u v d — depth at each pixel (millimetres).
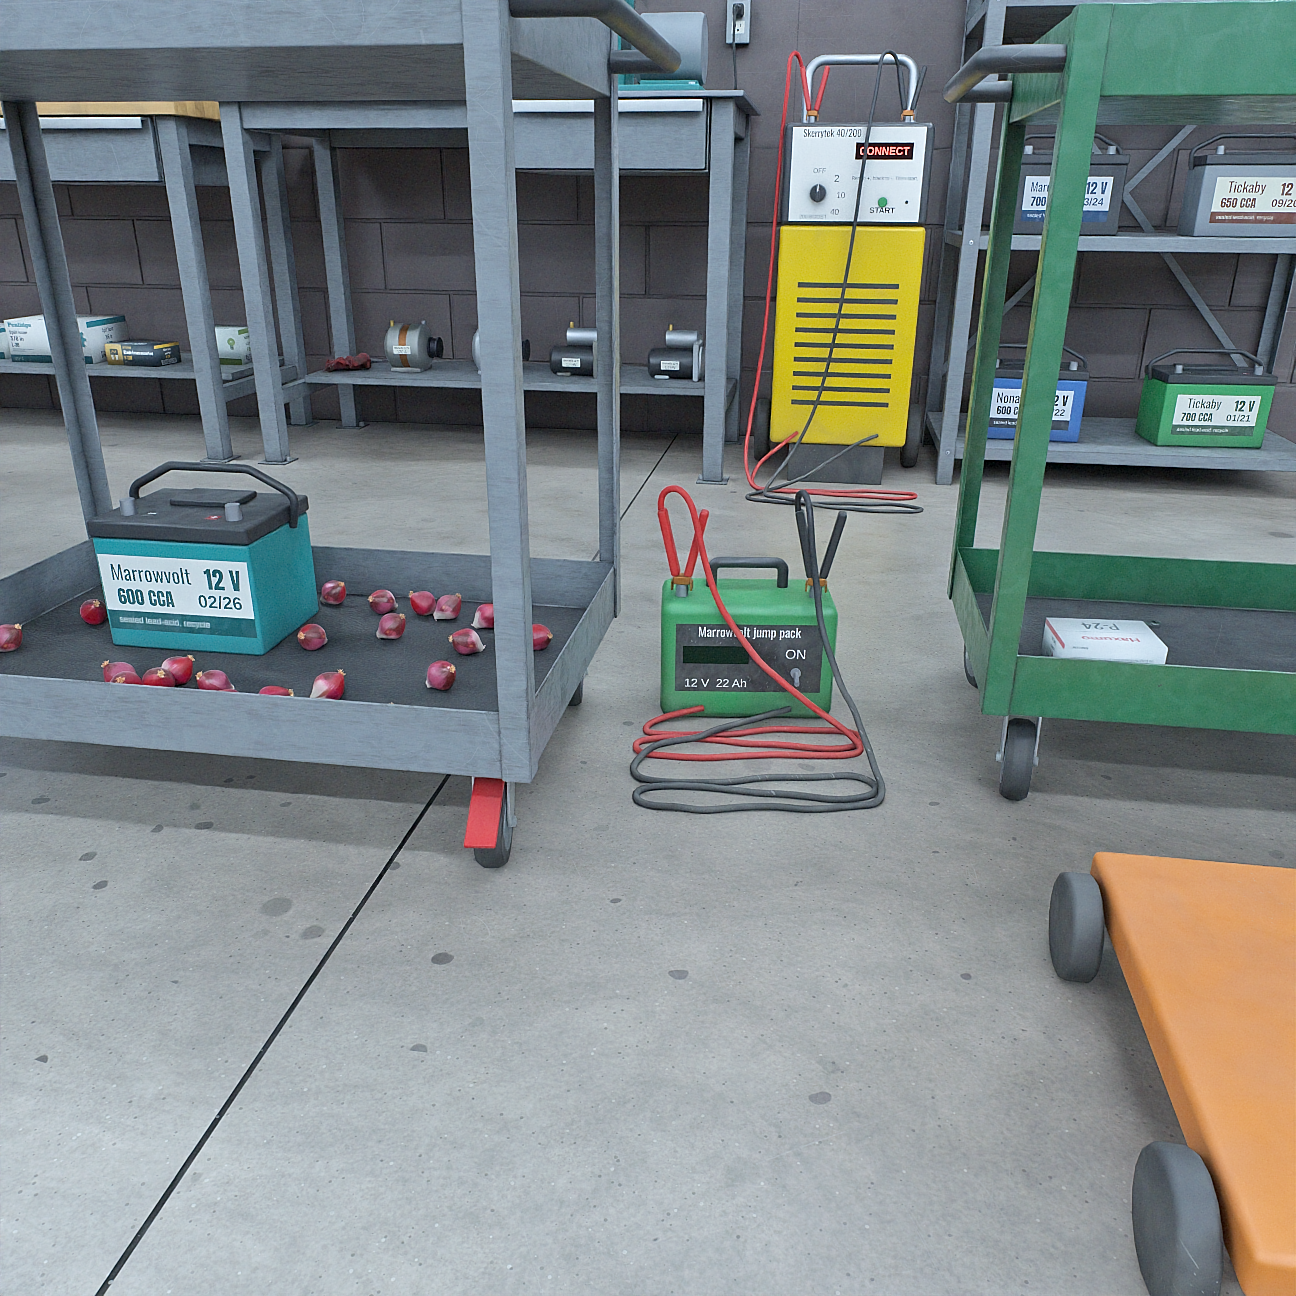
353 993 983
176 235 2737
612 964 1023
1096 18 968
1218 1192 692
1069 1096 876
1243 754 1422
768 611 1444
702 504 2570
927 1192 790
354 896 1120
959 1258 741
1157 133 2847
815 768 1379
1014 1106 866
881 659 1708
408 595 1575
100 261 3423
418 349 3043
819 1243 751
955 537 1562
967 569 1595
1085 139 1005
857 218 2502
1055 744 1444
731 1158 817
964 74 1114
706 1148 825
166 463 1404
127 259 3407
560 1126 844
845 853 1199
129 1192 785
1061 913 1000
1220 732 1480
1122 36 973
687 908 1104
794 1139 834
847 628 1831
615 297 1351
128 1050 916
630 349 3269
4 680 1141
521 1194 786
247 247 2720
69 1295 711
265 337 2802
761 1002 976
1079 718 1224
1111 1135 839
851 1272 730
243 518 1342
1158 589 1562
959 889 1138
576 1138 833
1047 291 1058
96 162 2690
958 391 2666
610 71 1254
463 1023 948
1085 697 1213
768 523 2422
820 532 2359
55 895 1118
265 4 852
